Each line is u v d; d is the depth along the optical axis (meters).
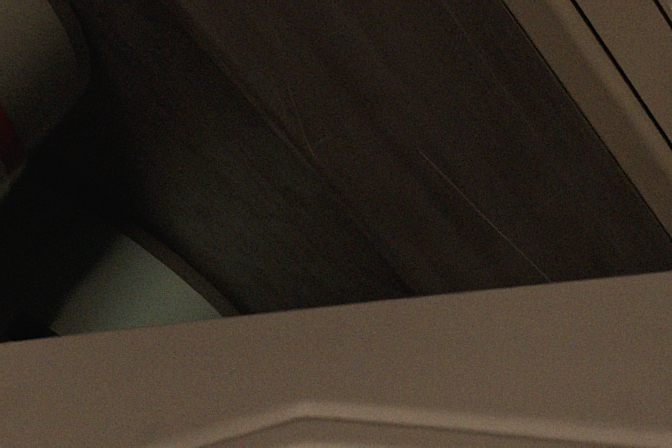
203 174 0.208
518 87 0.190
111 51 0.191
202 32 0.161
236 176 0.201
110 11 0.181
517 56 0.189
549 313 0.077
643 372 0.066
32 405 0.071
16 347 0.082
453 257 0.185
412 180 0.180
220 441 0.063
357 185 0.175
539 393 0.065
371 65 0.175
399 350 0.073
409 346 0.074
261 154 0.190
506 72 0.188
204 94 0.185
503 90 0.188
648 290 0.080
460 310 0.080
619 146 0.518
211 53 0.163
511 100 0.189
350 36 0.172
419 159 0.181
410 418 0.064
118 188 0.237
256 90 0.165
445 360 0.071
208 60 0.176
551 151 0.194
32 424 0.068
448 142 0.183
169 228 0.238
